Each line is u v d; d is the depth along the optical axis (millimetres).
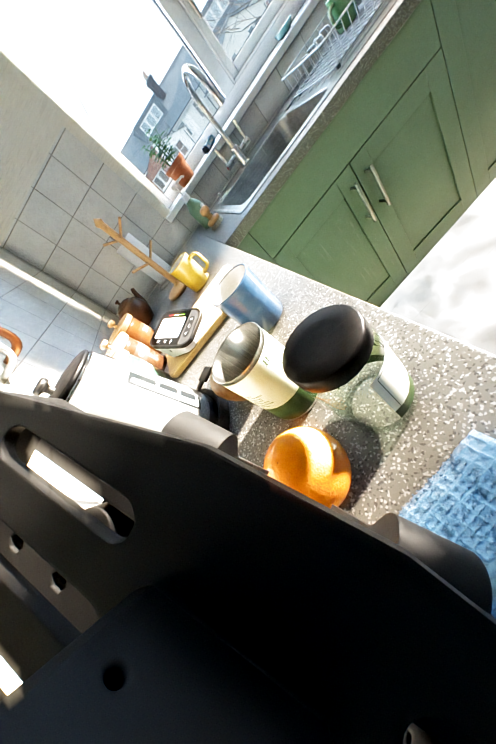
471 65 886
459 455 186
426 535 65
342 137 864
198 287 830
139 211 1246
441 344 243
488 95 953
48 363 780
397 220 1081
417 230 1145
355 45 850
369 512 224
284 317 442
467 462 178
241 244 932
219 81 1227
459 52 848
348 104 823
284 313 447
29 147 1035
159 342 637
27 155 1044
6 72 928
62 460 62
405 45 794
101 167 1126
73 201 1153
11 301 894
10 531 62
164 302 1126
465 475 176
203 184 1273
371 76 806
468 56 869
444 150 1004
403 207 1069
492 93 954
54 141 1044
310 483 202
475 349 222
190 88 995
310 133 801
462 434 203
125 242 892
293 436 226
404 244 1151
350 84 771
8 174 1054
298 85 1148
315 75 1039
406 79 839
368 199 1000
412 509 189
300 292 442
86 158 1098
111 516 57
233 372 326
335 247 1062
